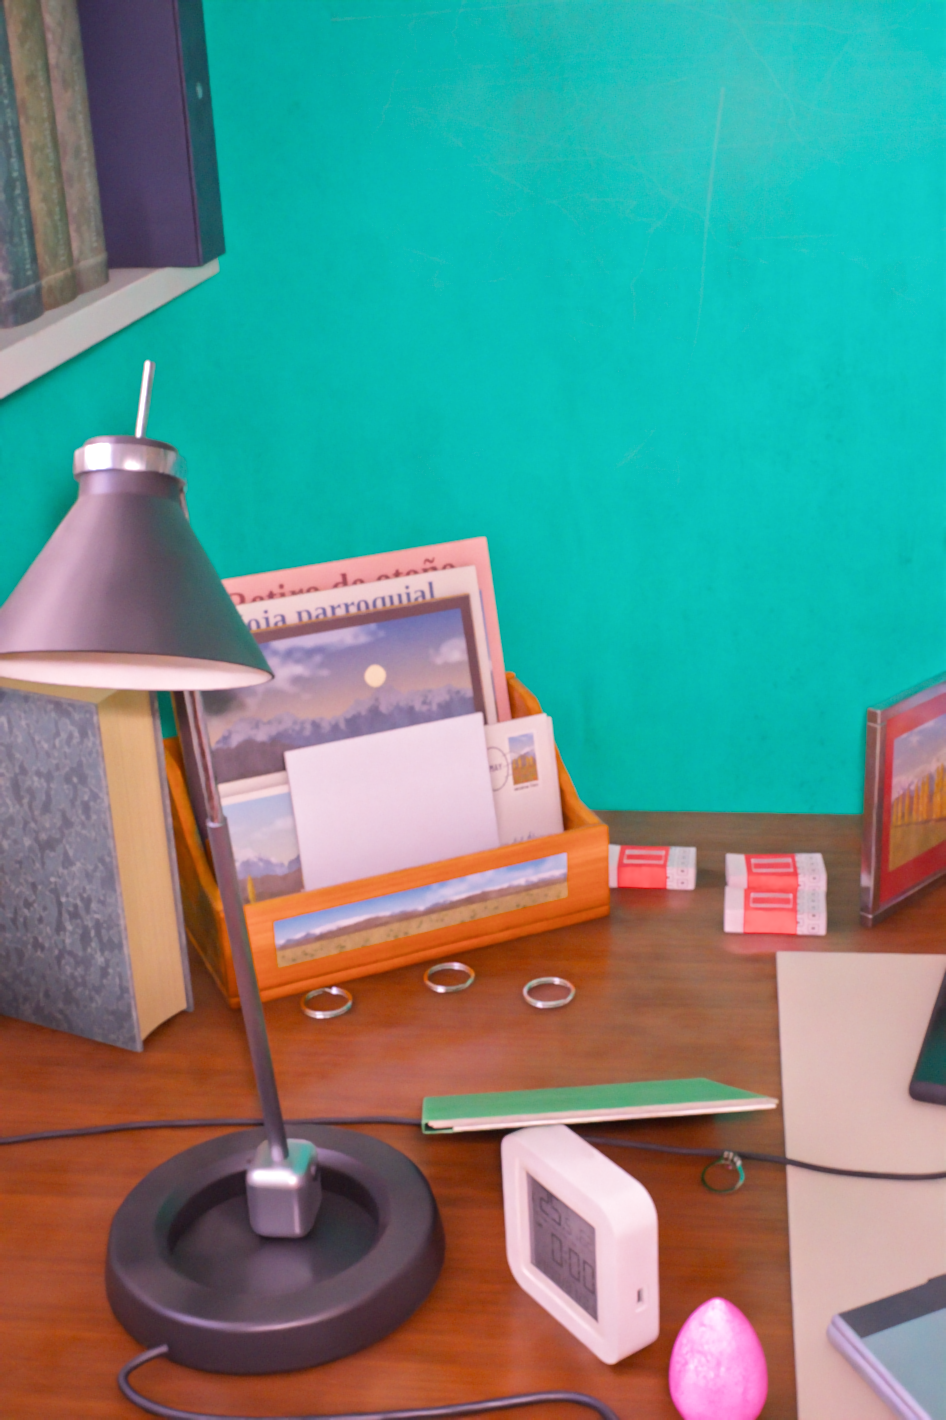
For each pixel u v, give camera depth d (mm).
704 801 1299
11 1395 769
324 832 1080
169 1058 1007
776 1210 861
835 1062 969
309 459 1243
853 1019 1008
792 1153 896
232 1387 768
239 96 1160
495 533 1245
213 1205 873
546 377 1201
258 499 1259
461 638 1173
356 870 1091
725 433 1199
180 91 1022
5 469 1275
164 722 1332
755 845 1219
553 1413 745
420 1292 804
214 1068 996
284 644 1130
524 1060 989
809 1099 938
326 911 1053
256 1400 760
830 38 1101
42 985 1032
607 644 1265
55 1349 794
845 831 1233
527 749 1129
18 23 883
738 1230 848
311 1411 753
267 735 1131
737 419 1194
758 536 1222
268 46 1146
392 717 1160
